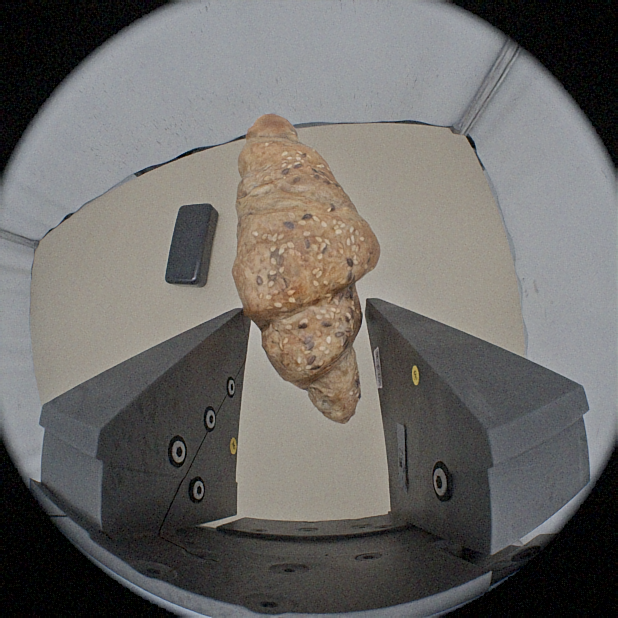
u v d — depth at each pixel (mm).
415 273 380
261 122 103
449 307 373
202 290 397
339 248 85
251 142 100
